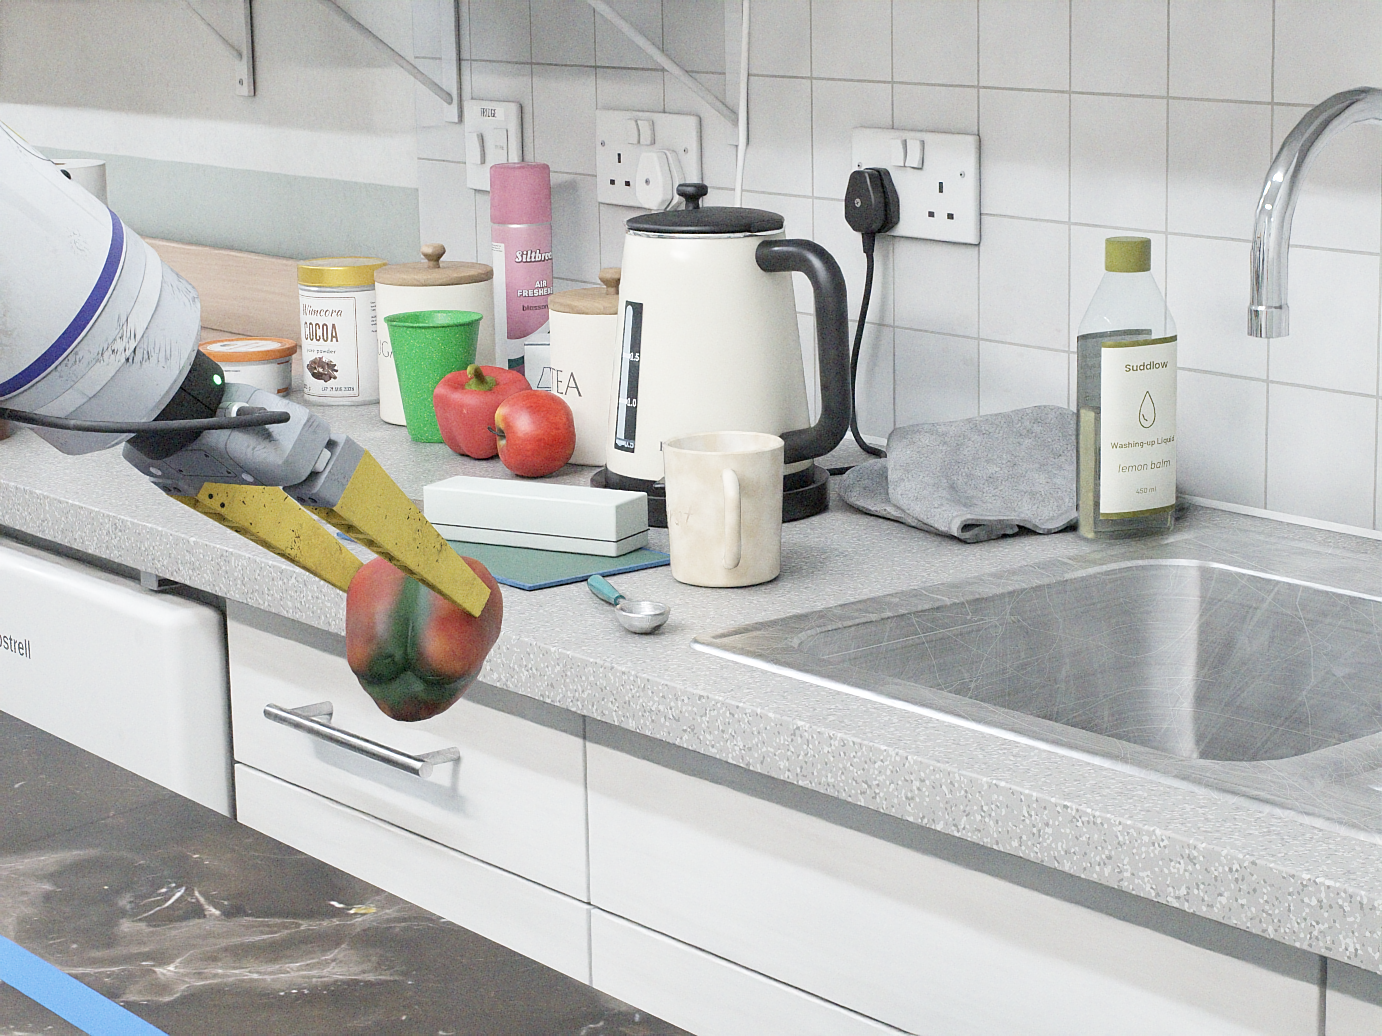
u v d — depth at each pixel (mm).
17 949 1745
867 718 1695
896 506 2225
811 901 1770
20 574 2438
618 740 1899
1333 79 2103
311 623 2094
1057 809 1538
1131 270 2100
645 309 2214
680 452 2003
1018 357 2387
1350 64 2090
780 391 2224
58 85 3606
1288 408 2178
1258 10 2147
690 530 2012
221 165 3331
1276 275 1811
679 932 1877
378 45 2878
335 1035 1605
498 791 2014
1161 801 1530
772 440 2048
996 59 2359
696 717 1764
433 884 2095
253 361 2791
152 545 2260
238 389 1337
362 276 2753
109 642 2329
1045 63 2318
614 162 2746
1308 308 2150
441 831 2077
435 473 2439
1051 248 2341
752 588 2016
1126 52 2251
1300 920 1419
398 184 3060
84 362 1272
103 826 1977
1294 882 1419
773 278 2217
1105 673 2059
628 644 1872
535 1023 1618
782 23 2551
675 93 2677
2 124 1260
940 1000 1693
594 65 2763
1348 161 2103
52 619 2402
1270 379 2187
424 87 2984
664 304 2203
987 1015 1663
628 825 1903
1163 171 2240
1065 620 2030
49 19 3601
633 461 2230
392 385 2655
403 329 2545
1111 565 2057
